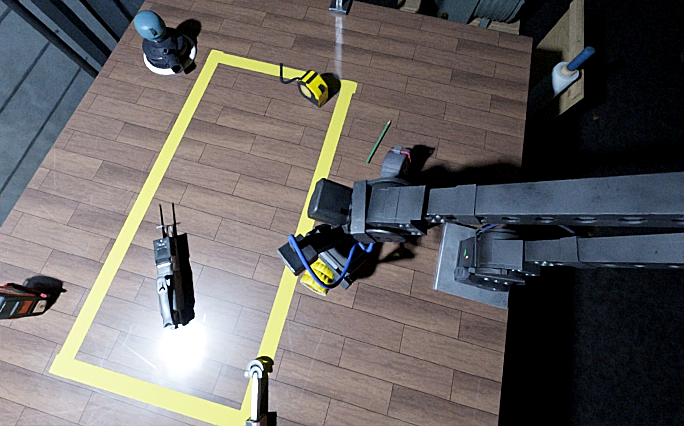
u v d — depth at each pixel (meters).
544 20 1.954
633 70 1.832
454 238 0.630
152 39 0.719
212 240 0.644
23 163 1.162
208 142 0.718
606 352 1.348
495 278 0.474
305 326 0.592
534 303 1.412
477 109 0.749
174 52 0.743
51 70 1.178
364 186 0.365
